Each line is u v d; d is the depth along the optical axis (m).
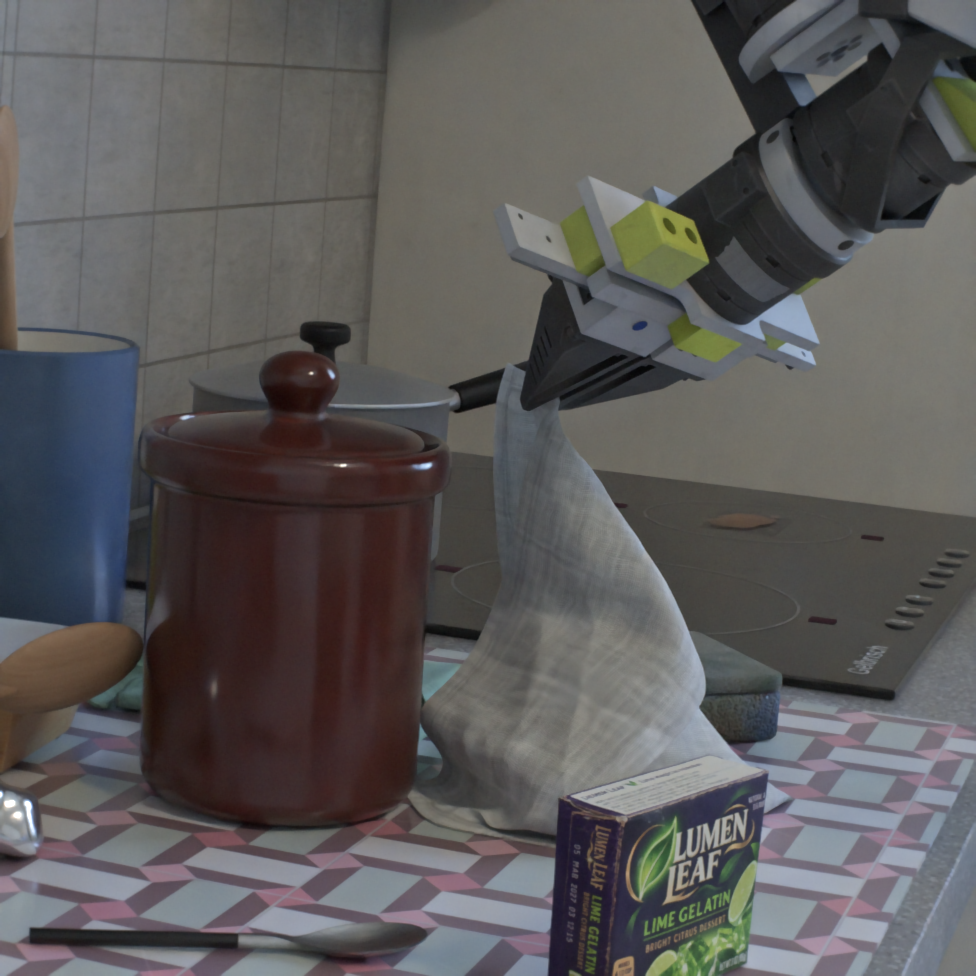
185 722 0.970
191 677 0.965
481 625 1.350
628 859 0.786
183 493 0.958
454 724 1.022
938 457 1.862
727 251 0.936
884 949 0.891
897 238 1.849
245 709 0.958
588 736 0.987
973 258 1.833
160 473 0.960
